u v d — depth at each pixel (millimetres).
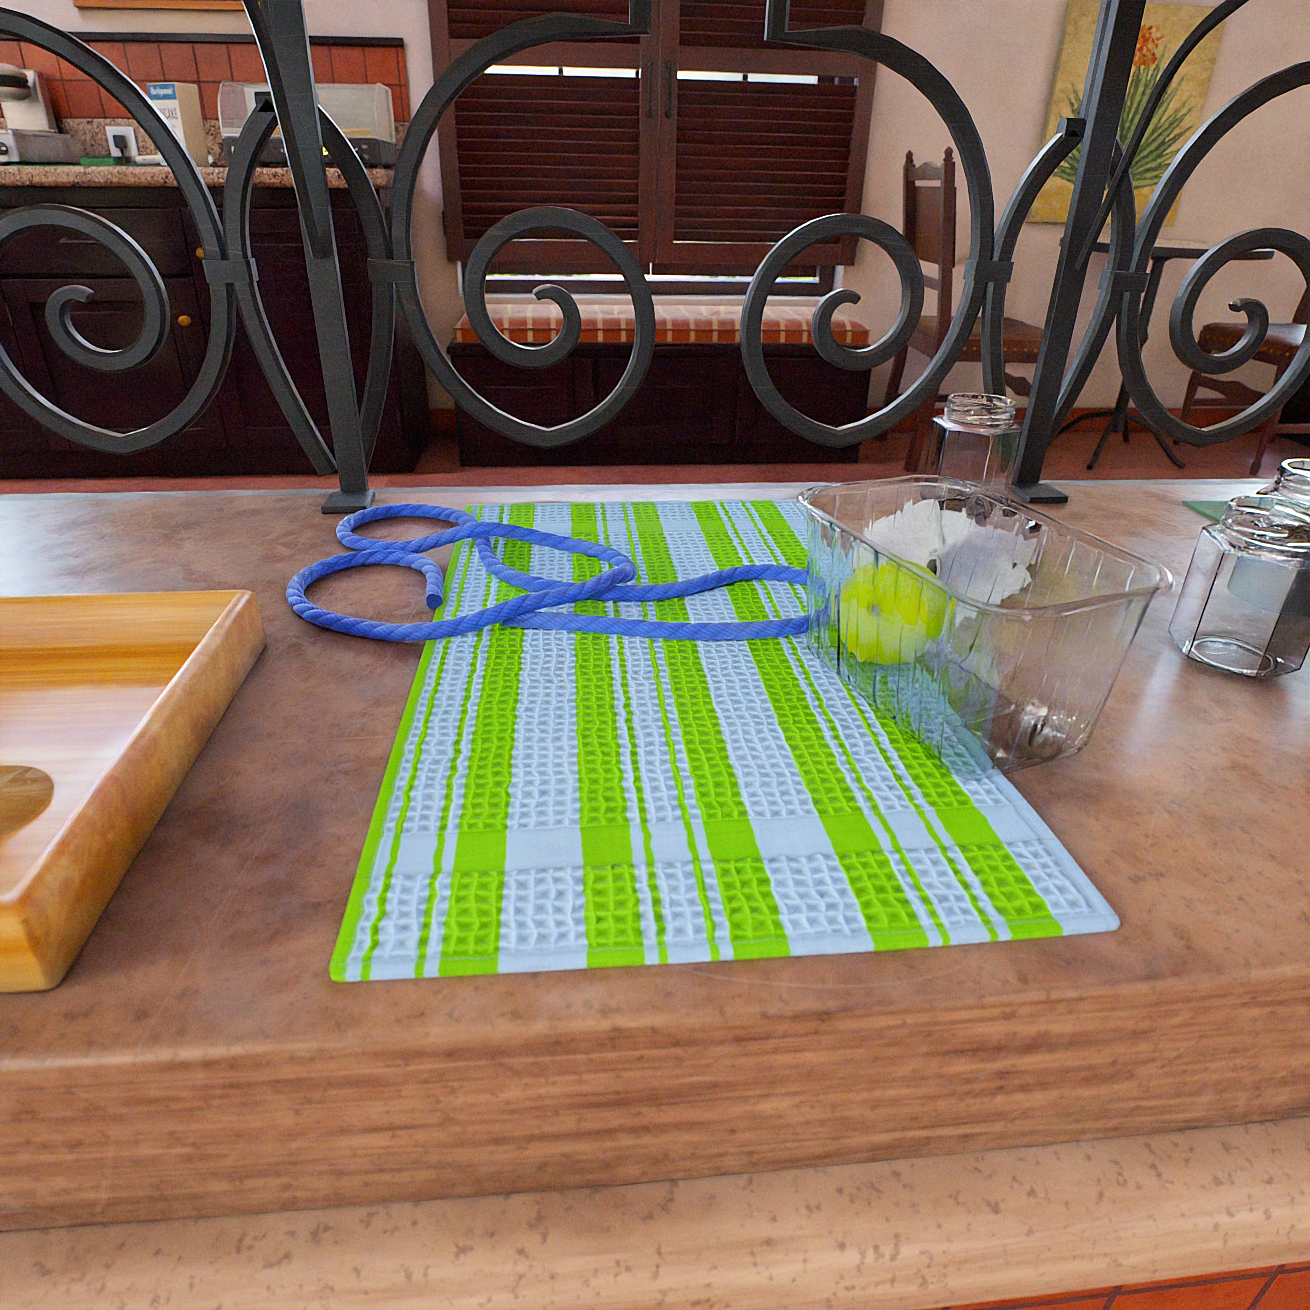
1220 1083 374
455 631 563
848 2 2795
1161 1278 373
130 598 534
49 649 538
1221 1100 380
